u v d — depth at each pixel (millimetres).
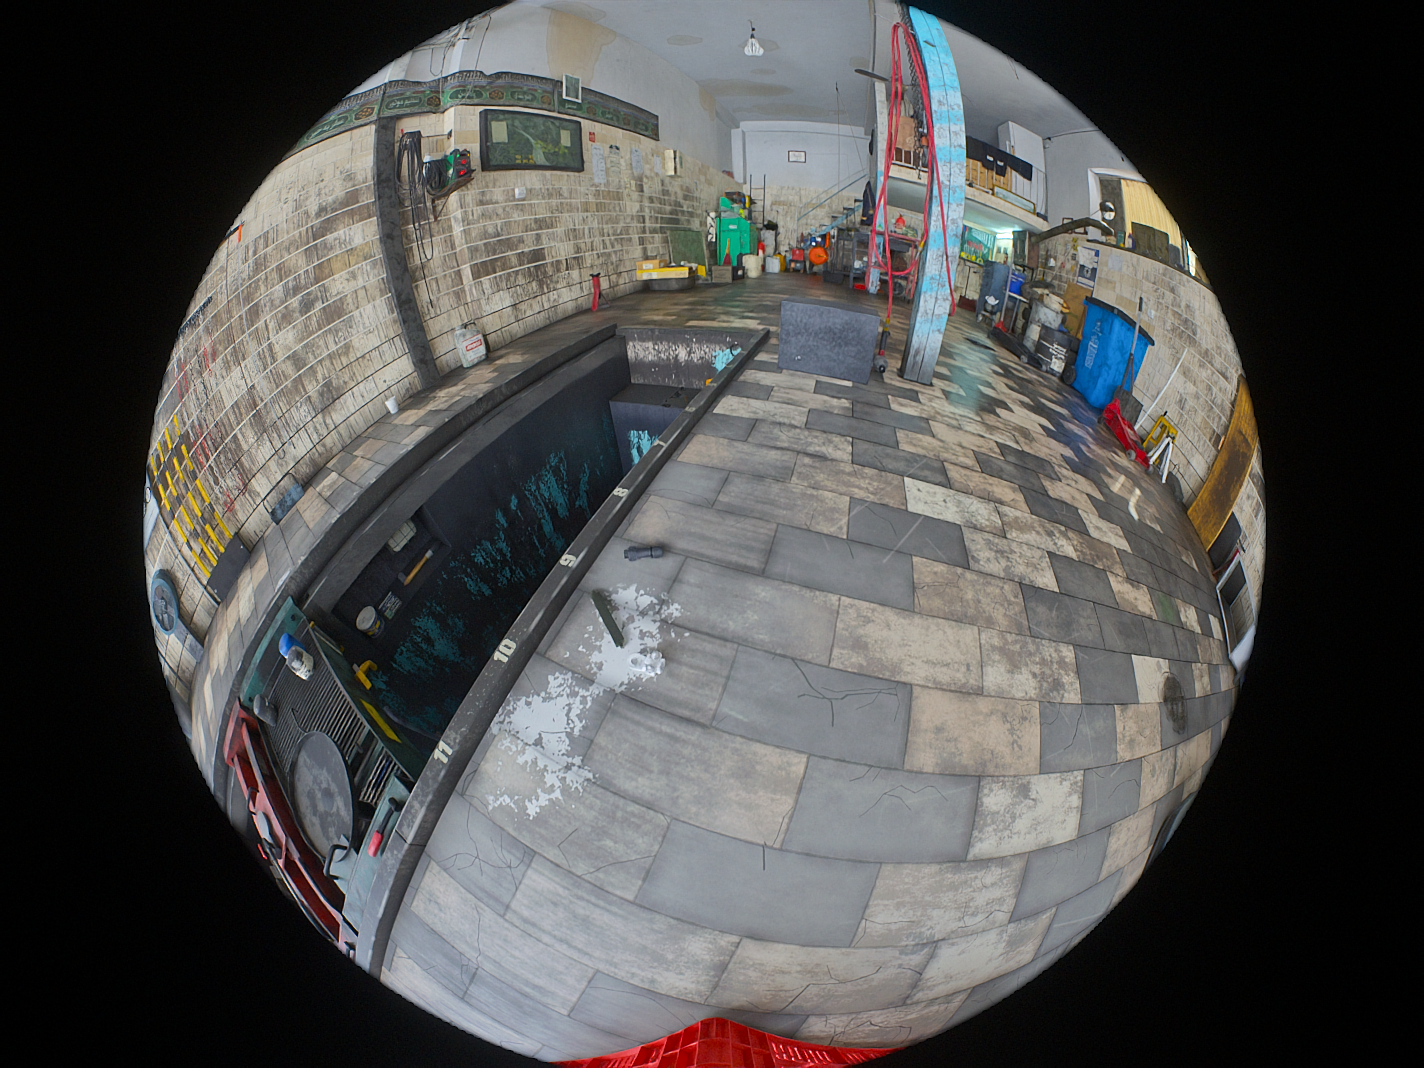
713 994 144
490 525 1437
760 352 1544
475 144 960
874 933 193
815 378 1307
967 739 381
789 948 200
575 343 1738
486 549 1438
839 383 1278
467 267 1564
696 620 577
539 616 534
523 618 529
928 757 377
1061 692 383
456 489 1207
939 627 532
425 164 746
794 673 502
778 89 2365
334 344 983
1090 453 1018
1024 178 1526
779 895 266
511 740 420
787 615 577
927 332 1177
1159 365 823
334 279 782
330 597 696
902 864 268
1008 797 289
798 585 619
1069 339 1699
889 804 339
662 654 534
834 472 854
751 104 3083
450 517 1204
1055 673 414
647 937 221
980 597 564
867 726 429
